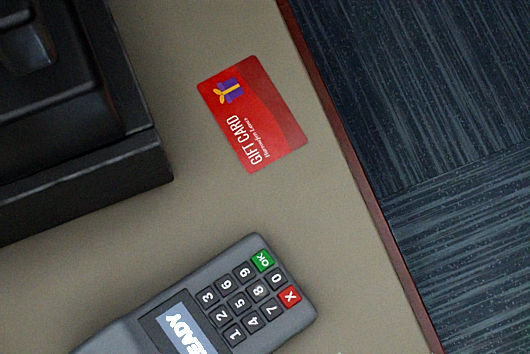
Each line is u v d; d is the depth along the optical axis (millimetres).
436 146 1756
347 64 1798
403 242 1709
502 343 1662
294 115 767
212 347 683
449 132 1763
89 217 745
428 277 1692
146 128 661
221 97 770
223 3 793
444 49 1807
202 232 742
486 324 1670
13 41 466
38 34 471
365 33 1815
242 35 786
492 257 1702
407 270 771
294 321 701
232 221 744
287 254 738
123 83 668
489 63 1800
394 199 1730
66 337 721
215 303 694
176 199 749
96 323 723
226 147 760
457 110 1775
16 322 723
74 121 593
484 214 1723
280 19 790
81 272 734
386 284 732
